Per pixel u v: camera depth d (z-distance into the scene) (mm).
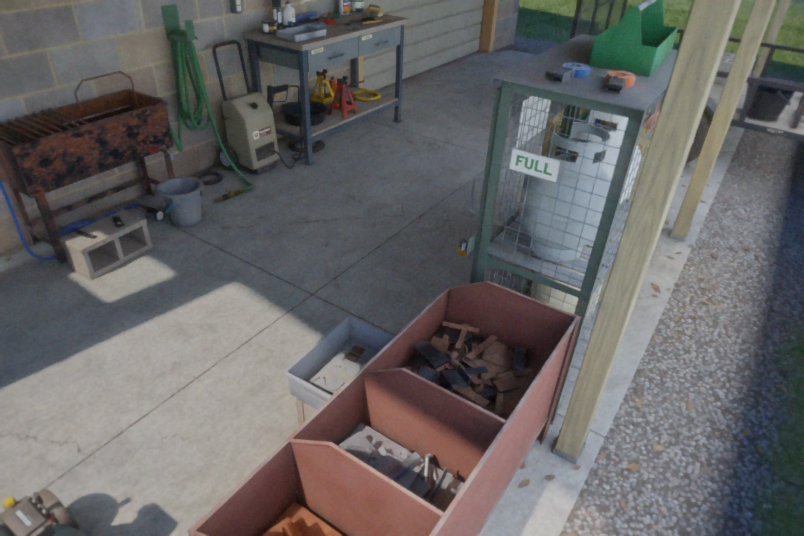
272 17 4091
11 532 1421
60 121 3073
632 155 1576
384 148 4500
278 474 1521
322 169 4130
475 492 1416
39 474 1952
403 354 1960
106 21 3109
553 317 1881
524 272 1969
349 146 4509
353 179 4008
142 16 3277
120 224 2999
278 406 2255
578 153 1782
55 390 2276
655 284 3053
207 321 2671
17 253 3085
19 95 2876
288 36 3731
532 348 1998
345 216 3560
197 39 3636
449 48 6697
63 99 3066
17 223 2893
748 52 2809
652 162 1413
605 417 2267
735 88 2915
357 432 1796
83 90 3140
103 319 2653
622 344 2641
